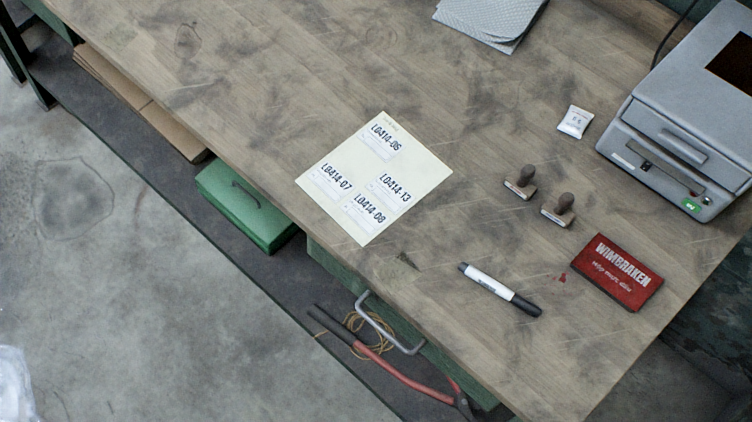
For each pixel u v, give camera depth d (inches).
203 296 77.85
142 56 50.53
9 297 79.24
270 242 67.97
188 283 78.55
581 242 42.99
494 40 48.76
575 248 42.86
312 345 74.94
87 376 75.15
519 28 48.80
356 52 49.50
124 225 81.85
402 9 50.70
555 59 48.24
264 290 69.79
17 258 81.06
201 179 71.05
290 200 45.32
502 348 40.78
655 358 72.19
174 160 75.60
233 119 47.98
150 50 50.69
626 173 44.59
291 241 71.08
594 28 49.03
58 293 79.06
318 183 45.61
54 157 86.04
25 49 81.61
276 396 73.08
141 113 76.26
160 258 79.94
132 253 80.40
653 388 71.05
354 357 66.10
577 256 42.05
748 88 39.05
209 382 74.08
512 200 44.36
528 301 41.18
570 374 39.96
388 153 46.14
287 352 74.81
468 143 46.13
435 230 43.89
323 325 66.50
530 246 43.09
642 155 41.37
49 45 82.72
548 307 41.55
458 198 44.64
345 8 51.06
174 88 49.28
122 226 81.81
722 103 38.78
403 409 63.97
